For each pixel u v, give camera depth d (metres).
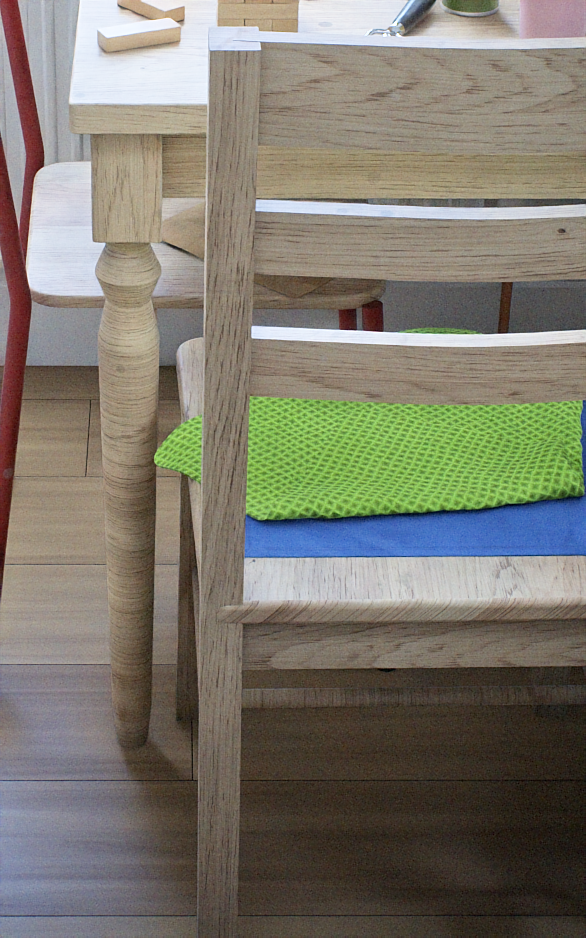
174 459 1.837
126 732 2.161
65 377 2.847
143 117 1.789
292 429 1.868
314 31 1.938
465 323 2.849
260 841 2.053
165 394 2.809
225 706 1.684
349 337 1.516
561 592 1.660
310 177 1.862
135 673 2.118
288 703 1.930
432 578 1.676
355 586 1.665
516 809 2.096
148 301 1.924
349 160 1.854
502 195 1.872
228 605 1.645
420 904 1.979
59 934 1.942
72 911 1.968
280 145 1.408
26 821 2.076
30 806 2.095
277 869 2.019
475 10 1.971
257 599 1.649
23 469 2.643
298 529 1.734
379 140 1.400
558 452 1.795
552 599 1.653
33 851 2.039
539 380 1.523
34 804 2.098
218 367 1.511
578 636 1.680
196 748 2.174
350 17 1.971
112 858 2.031
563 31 1.844
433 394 1.525
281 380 1.529
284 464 1.817
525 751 2.174
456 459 1.817
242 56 1.366
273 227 1.455
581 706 2.239
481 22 1.961
